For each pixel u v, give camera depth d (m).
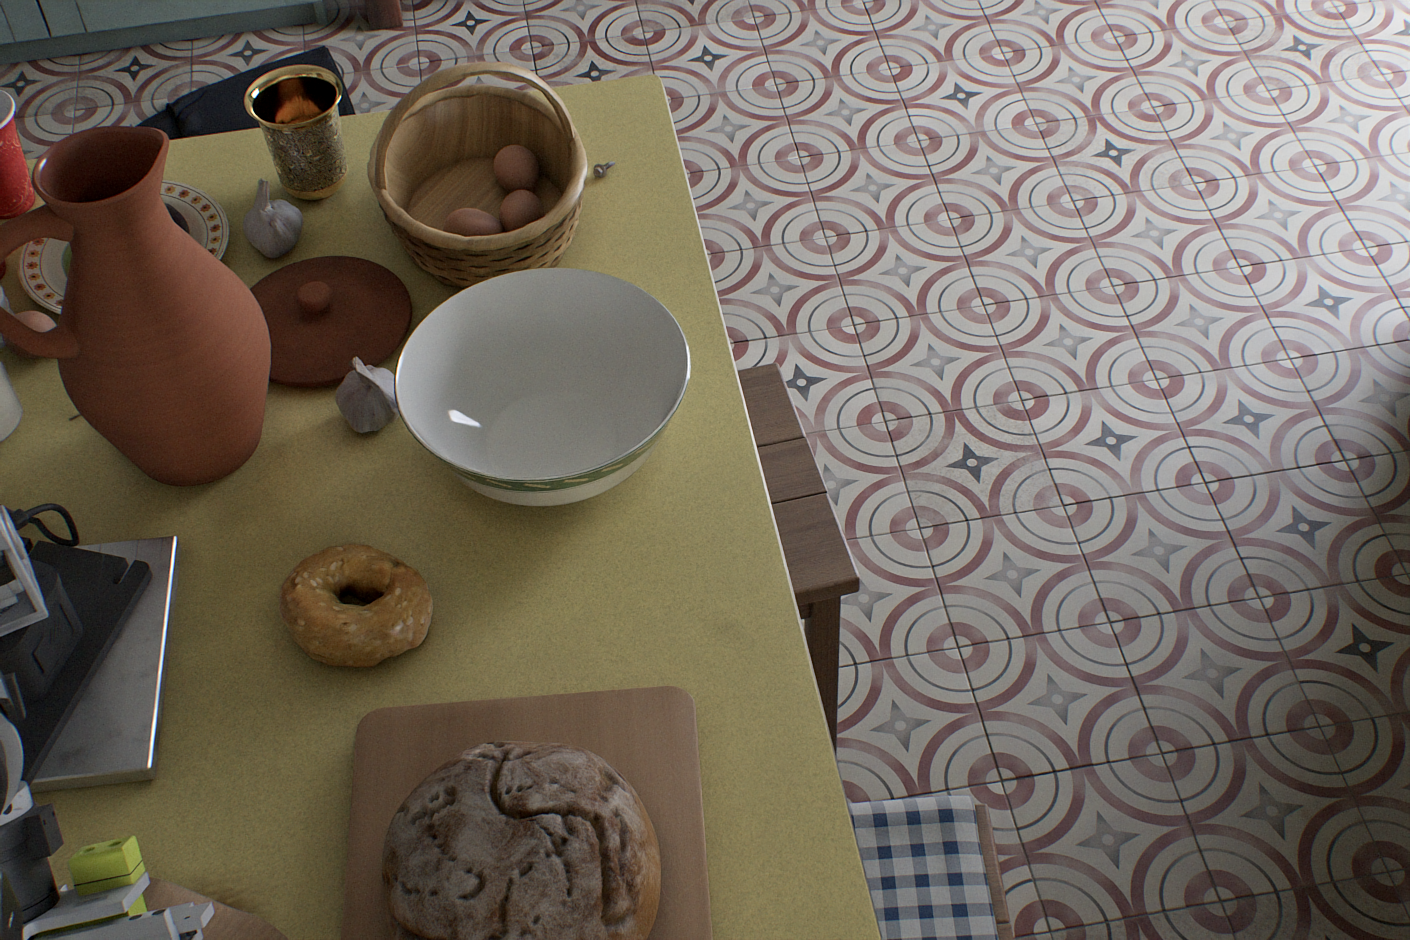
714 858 1.259
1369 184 2.840
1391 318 2.643
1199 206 2.823
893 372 2.616
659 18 3.218
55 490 1.514
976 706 2.234
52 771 1.311
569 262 1.673
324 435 1.542
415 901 1.144
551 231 1.608
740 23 3.197
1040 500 2.446
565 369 1.551
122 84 3.160
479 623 1.403
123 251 1.334
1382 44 3.075
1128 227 2.799
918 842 1.606
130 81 3.164
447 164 1.763
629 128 1.799
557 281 1.529
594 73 3.120
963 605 2.335
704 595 1.411
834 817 1.276
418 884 1.147
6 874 0.888
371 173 1.648
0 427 1.544
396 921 1.157
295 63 3.163
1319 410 2.531
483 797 1.172
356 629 1.356
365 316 1.608
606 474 1.397
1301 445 2.489
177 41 3.237
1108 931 2.028
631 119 1.809
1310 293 2.685
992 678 2.259
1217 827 2.108
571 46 3.174
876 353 2.643
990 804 2.141
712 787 1.297
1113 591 2.340
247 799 1.308
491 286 1.521
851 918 1.225
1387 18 3.122
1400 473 2.449
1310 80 3.019
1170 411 2.544
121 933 0.893
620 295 1.517
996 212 2.837
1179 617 2.308
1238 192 2.841
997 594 2.345
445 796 1.181
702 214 2.864
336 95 1.680
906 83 3.062
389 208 1.616
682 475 1.494
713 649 1.377
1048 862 2.088
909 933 1.550
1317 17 3.133
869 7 3.211
